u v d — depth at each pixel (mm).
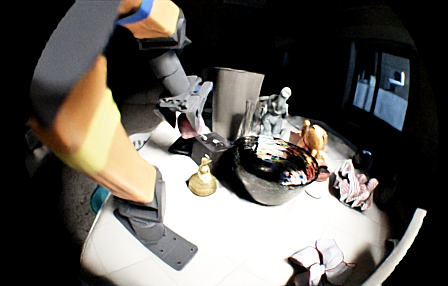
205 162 377
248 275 219
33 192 342
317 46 2787
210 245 275
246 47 2687
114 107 99
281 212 383
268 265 241
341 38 1856
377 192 468
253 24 2568
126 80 2719
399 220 266
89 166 76
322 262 233
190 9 2341
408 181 799
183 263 216
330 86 2357
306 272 207
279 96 676
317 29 2600
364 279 137
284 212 383
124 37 2305
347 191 404
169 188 403
